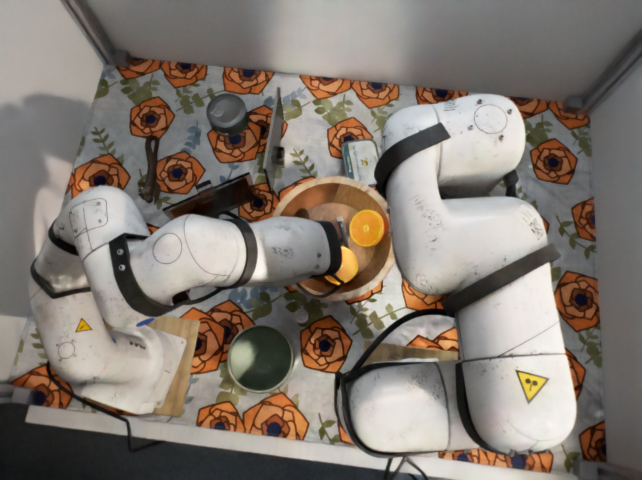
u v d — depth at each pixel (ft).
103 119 3.517
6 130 2.707
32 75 2.869
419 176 1.298
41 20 2.892
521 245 1.236
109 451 5.179
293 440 2.879
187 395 2.946
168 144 3.455
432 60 3.295
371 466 2.836
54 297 2.120
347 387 1.541
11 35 2.661
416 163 1.310
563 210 3.300
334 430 2.885
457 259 1.236
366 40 3.187
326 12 2.993
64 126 3.244
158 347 2.750
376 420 1.392
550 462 2.831
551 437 1.129
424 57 3.276
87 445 5.197
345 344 3.035
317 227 2.157
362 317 3.085
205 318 3.085
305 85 3.599
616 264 2.963
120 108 3.544
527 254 1.232
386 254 3.012
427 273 1.267
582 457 2.839
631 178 2.910
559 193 3.337
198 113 3.530
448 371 1.457
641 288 2.694
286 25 3.144
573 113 3.516
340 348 3.028
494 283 1.208
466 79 3.443
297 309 3.101
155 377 2.701
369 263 3.099
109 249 1.707
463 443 1.408
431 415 1.382
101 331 2.201
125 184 3.363
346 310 3.099
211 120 3.378
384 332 1.552
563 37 2.952
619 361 2.820
